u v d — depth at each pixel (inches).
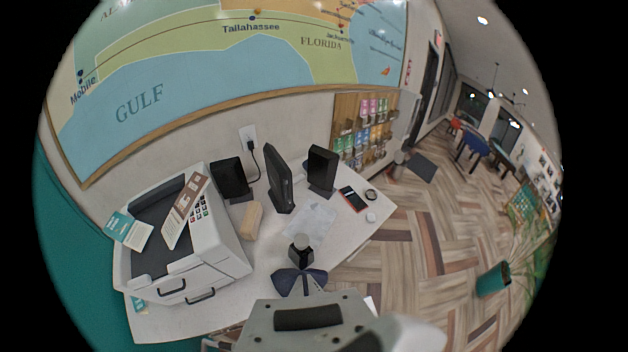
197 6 7.31
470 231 47.36
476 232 45.42
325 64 23.92
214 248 10.20
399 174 77.43
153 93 11.78
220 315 12.73
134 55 6.51
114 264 6.15
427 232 53.78
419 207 64.80
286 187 20.13
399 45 29.02
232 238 16.34
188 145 19.95
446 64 62.66
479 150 66.96
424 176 82.03
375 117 42.39
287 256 19.59
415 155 100.14
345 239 21.21
